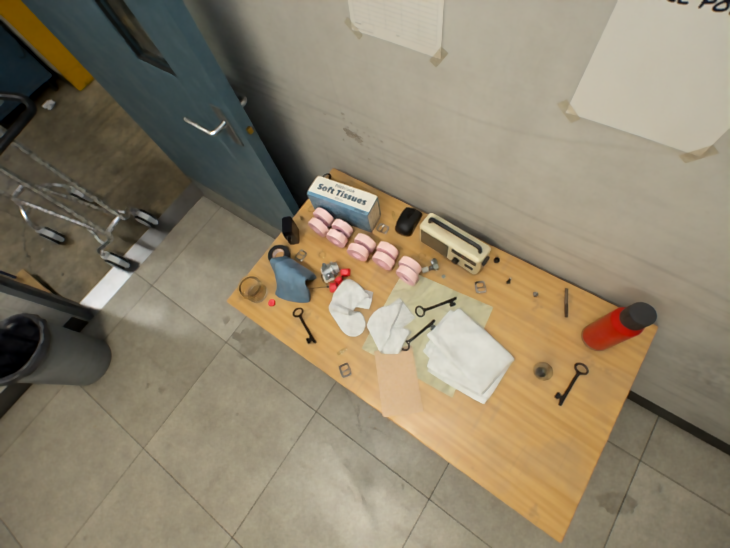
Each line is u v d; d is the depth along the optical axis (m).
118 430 1.833
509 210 0.985
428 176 1.073
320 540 1.542
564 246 0.976
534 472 0.914
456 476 1.559
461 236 1.029
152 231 2.261
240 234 2.165
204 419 1.794
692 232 0.716
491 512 1.496
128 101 1.531
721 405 1.185
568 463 0.911
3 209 2.500
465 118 0.809
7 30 2.616
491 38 0.629
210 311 2.005
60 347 1.688
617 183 0.721
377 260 1.133
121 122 2.662
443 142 0.914
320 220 1.246
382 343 1.071
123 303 2.100
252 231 2.161
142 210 2.197
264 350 1.881
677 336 1.017
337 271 1.163
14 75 2.636
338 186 1.175
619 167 0.690
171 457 1.749
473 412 0.982
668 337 1.045
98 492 1.738
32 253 2.325
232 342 1.921
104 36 1.095
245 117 1.062
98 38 1.137
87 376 1.868
